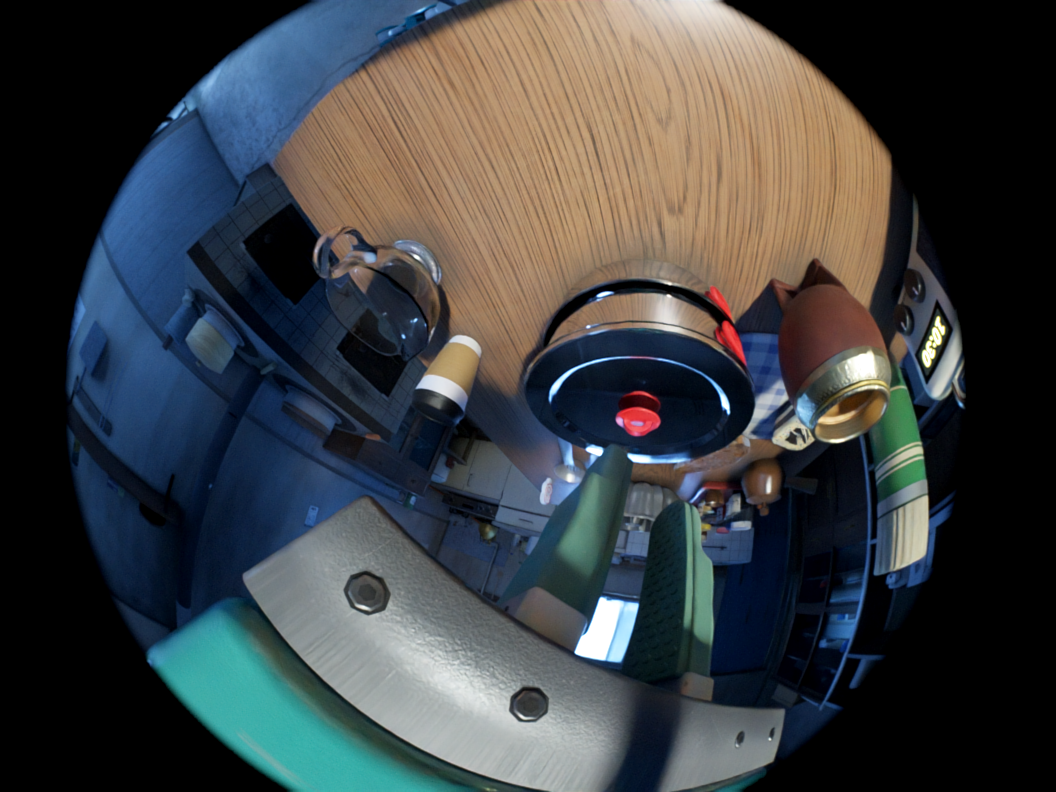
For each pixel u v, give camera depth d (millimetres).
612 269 195
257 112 313
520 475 2318
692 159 109
